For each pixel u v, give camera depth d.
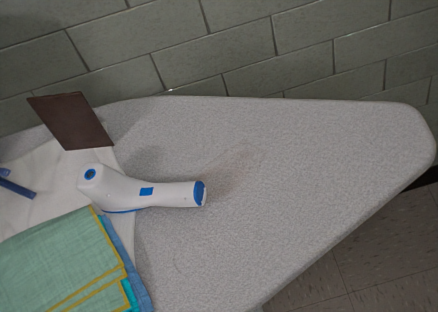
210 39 0.976
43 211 0.788
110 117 0.846
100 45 0.929
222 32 0.970
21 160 0.835
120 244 0.728
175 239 0.735
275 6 0.950
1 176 0.828
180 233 0.737
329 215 0.714
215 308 0.683
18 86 0.961
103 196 0.727
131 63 0.979
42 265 0.712
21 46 0.893
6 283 0.709
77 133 0.792
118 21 0.898
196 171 0.777
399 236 1.594
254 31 0.986
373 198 0.716
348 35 1.051
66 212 0.781
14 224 0.786
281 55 1.054
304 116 0.790
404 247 1.577
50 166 0.822
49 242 0.722
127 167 0.799
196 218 0.744
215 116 0.815
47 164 0.824
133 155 0.807
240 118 0.806
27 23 0.860
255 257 0.705
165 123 0.824
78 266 0.704
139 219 0.757
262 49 1.027
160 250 0.731
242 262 0.705
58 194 0.797
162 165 0.791
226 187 0.758
